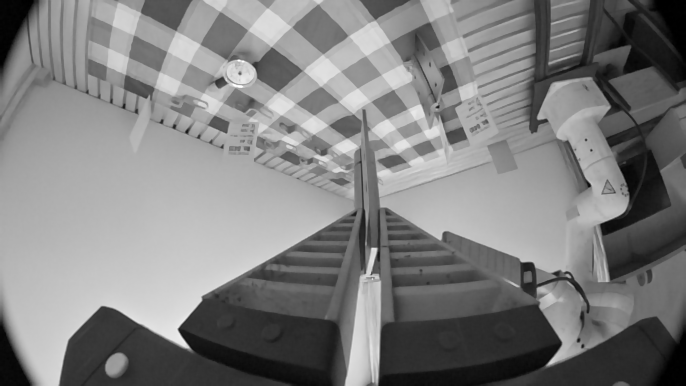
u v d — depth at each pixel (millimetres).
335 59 301
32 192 116
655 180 364
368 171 121
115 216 256
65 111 174
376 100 393
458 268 56
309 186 724
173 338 276
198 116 372
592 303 193
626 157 576
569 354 152
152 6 149
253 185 544
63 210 169
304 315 56
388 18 236
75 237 182
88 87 212
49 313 100
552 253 455
